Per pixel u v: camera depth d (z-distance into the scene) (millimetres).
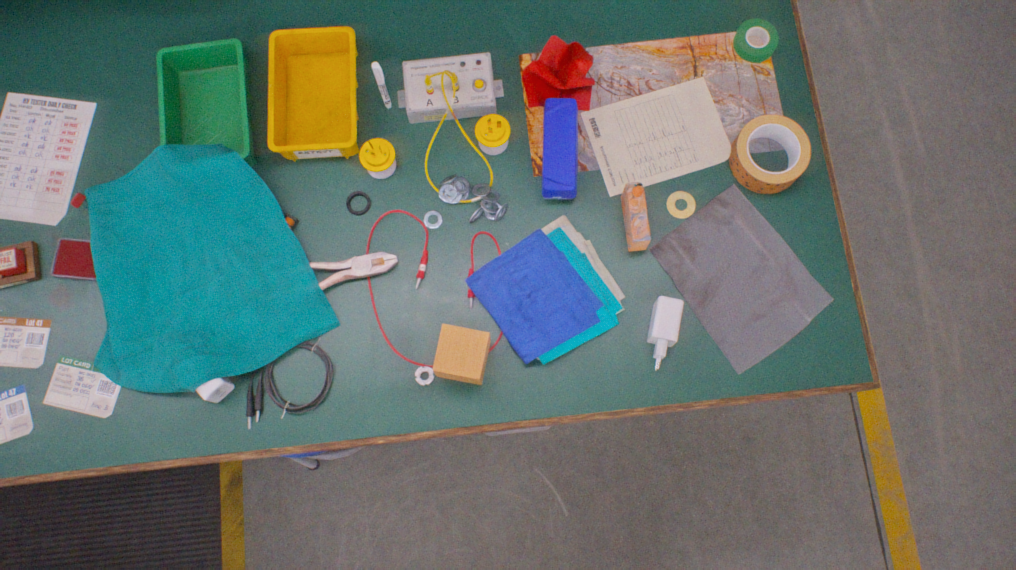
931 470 1930
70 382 1253
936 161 2115
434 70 1326
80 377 1255
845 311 1264
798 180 1317
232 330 1258
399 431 1230
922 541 1892
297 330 1264
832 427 1957
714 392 1237
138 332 1267
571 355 1254
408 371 1252
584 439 1959
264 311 1259
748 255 1278
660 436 1958
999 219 2075
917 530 1898
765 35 1359
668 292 1276
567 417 1232
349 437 1229
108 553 1907
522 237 1300
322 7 1404
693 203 1309
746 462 1941
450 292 1280
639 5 1397
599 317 1256
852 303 1267
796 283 1275
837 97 2162
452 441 1962
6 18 1408
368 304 1278
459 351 1188
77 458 1227
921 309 2023
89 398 1247
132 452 1228
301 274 1267
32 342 1269
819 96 2164
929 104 2154
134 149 1346
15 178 1334
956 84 2166
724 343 1252
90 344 1269
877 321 2017
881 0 2229
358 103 1360
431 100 1314
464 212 1312
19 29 1403
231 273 1277
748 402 1235
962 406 1965
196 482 1944
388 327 1268
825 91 2167
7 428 1238
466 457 1953
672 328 1205
